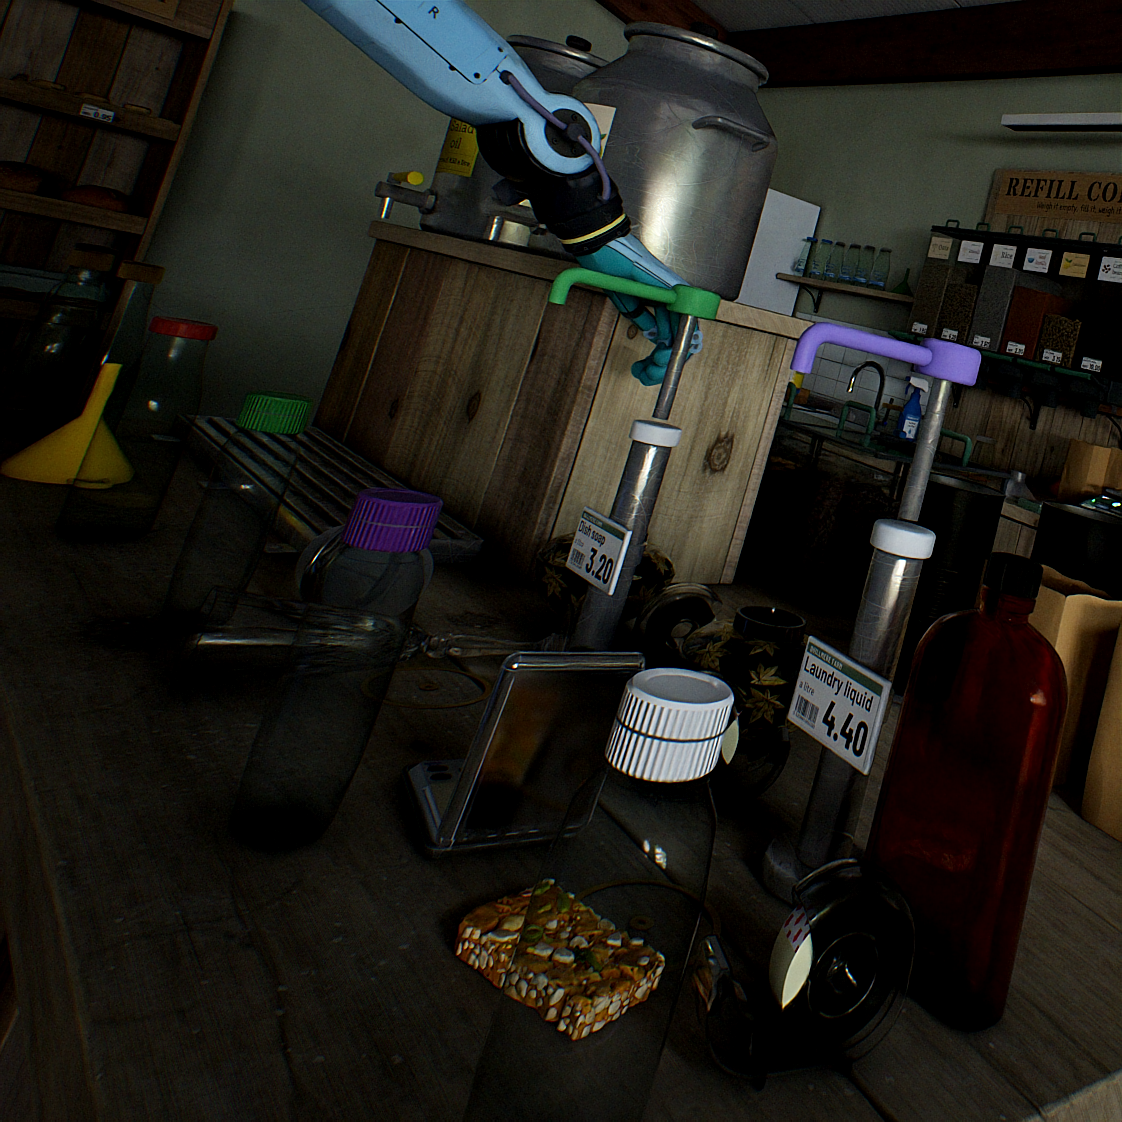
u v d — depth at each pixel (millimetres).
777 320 1240
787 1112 463
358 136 4661
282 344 4565
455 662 854
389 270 1552
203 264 4370
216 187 4370
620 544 839
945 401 661
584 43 1599
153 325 993
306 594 870
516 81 854
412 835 601
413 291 1474
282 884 543
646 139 1214
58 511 1041
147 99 4202
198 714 694
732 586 1248
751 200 1301
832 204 4779
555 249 1214
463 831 574
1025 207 3892
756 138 1246
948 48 4356
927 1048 521
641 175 1211
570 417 1093
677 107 1223
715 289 1270
